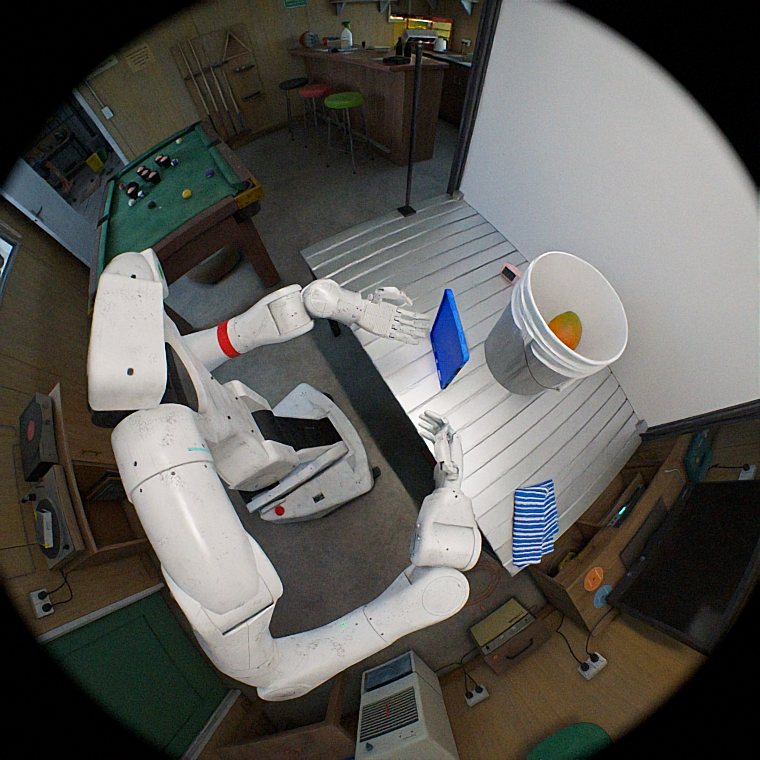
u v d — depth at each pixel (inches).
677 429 23.28
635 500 41.32
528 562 26.23
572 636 33.16
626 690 15.98
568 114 16.79
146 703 21.73
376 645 11.60
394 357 34.08
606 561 32.56
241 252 74.85
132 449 7.08
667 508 33.96
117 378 5.86
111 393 5.87
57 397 33.46
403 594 12.96
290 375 63.74
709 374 17.56
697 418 20.30
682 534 25.33
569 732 14.27
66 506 26.14
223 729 27.13
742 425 33.30
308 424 35.94
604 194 20.25
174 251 37.81
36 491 25.32
